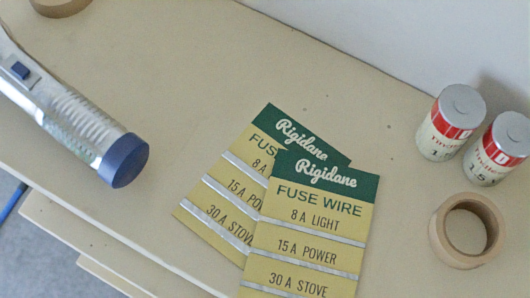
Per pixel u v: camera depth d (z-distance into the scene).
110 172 0.388
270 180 0.418
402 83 0.459
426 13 0.382
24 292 1.746
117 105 0.442
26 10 0.472
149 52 0.460
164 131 0.435
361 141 0.439
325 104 0.449
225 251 0.402
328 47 0.468
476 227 0.417
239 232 0.408
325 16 0.441
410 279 0.401
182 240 0.406
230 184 0.420
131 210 0.412
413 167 0.433
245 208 0.413
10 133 0.430
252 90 0.451
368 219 0.413
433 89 0.449
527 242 0.414
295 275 0.396
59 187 0.416
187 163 0.427
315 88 0.454
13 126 0.432
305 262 0.399
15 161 0.422
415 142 0.439
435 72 0.430
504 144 0.377
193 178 0.423
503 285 0.402
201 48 0.463
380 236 0.412
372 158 0.434
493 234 0.403
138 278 0.712
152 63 0.456
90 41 0.462
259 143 0.433
